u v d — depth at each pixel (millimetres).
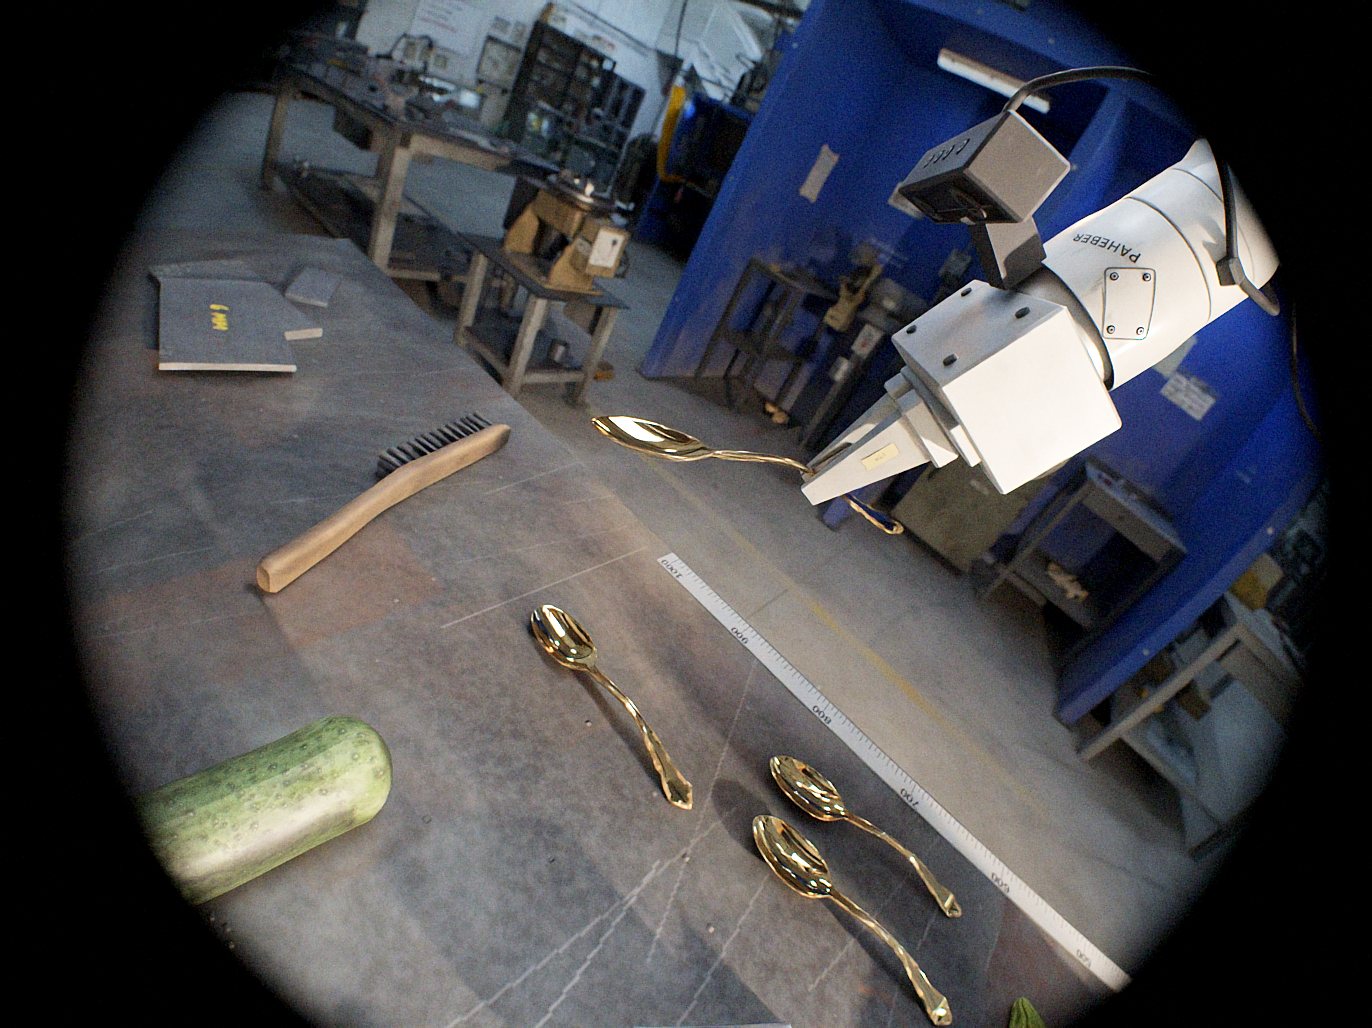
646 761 373
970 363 210
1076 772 2138
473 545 457
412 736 315
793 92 2638
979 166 173
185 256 594
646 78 10235
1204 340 2587
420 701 334
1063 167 168
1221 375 2571
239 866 200
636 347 3759
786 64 2504
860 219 3523
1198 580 2085
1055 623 3284
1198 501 2696
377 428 517
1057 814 1877
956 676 2310
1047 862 1663
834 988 300
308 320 589
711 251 3038
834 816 391
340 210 2868
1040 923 393
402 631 366
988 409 215
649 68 10118
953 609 2793
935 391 237
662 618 490
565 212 2117
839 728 477
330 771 235
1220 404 2603
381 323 677
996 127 167
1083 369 202
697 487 2596
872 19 2631
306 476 429
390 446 505
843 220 3588
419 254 2829
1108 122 1831
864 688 1977
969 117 3005
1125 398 2883
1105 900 1619
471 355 2628
